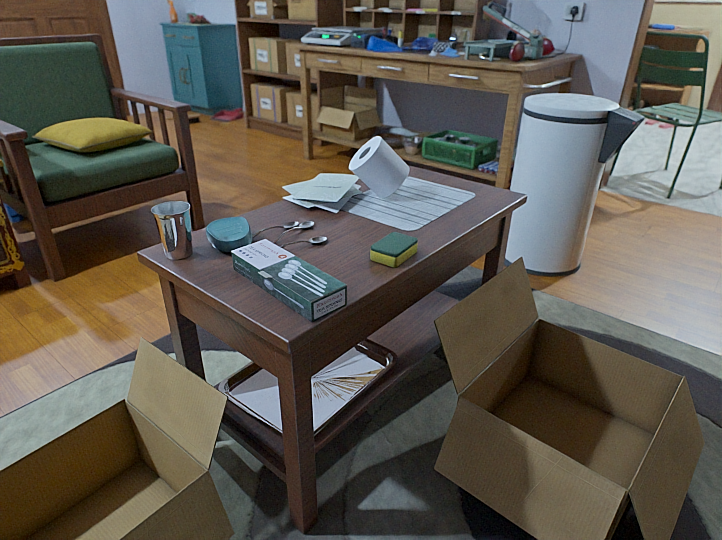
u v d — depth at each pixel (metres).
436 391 1.480
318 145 3.932
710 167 3.519
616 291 2.013
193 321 1.073
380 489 1.184
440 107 3.597
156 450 1.143
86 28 4.434
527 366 1.518
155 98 2.329
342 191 1.292
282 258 0.945
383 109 3.933
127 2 4.514
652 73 2.911
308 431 0.960
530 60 2.546
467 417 1.146
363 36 2.999
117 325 1.772
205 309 1.013
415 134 3.539
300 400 0.906
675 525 1.110
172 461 1.097
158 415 1.085
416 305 1.599
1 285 2.006
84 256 2.234
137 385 1.132
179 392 1.047
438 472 1.228
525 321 1.396
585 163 1.885
